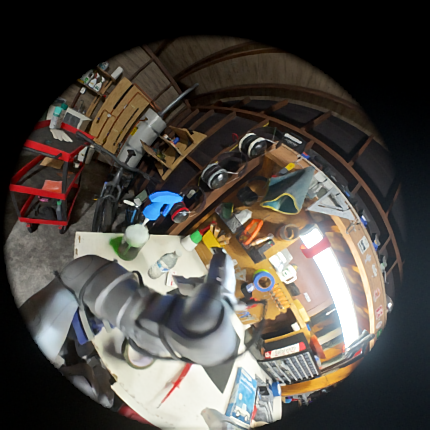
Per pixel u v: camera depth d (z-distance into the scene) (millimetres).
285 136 269
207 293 79
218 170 330
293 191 196
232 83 507
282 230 388
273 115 567
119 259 264
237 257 591
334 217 208
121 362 76
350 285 219
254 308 506
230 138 845
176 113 1241
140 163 1850
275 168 448
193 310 61
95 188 955
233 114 759
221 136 902
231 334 50
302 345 227
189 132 801
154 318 56
